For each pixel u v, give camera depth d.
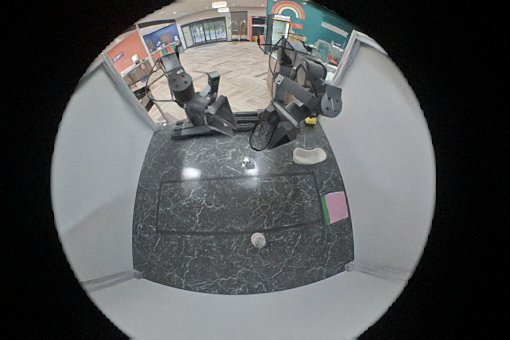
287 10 1.396
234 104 2.046
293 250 0.454
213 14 3.101
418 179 0.128
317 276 0.399
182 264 0.437
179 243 0.471
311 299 0.278
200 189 0.559
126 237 0.428
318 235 0.469
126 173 0.486
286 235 0.479
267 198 0.538
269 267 0.434
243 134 0.665
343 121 0.482
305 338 0.115
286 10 1.405
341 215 0.480
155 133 0.711
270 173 0.579
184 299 0.317
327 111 0.184
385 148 0.264
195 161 0.612
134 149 0.543
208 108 0.258
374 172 0.337
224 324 0.208
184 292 0.370
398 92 0.124
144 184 0.575
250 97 2.127
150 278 0.395
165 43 3.416
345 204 0.488
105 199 0.337
